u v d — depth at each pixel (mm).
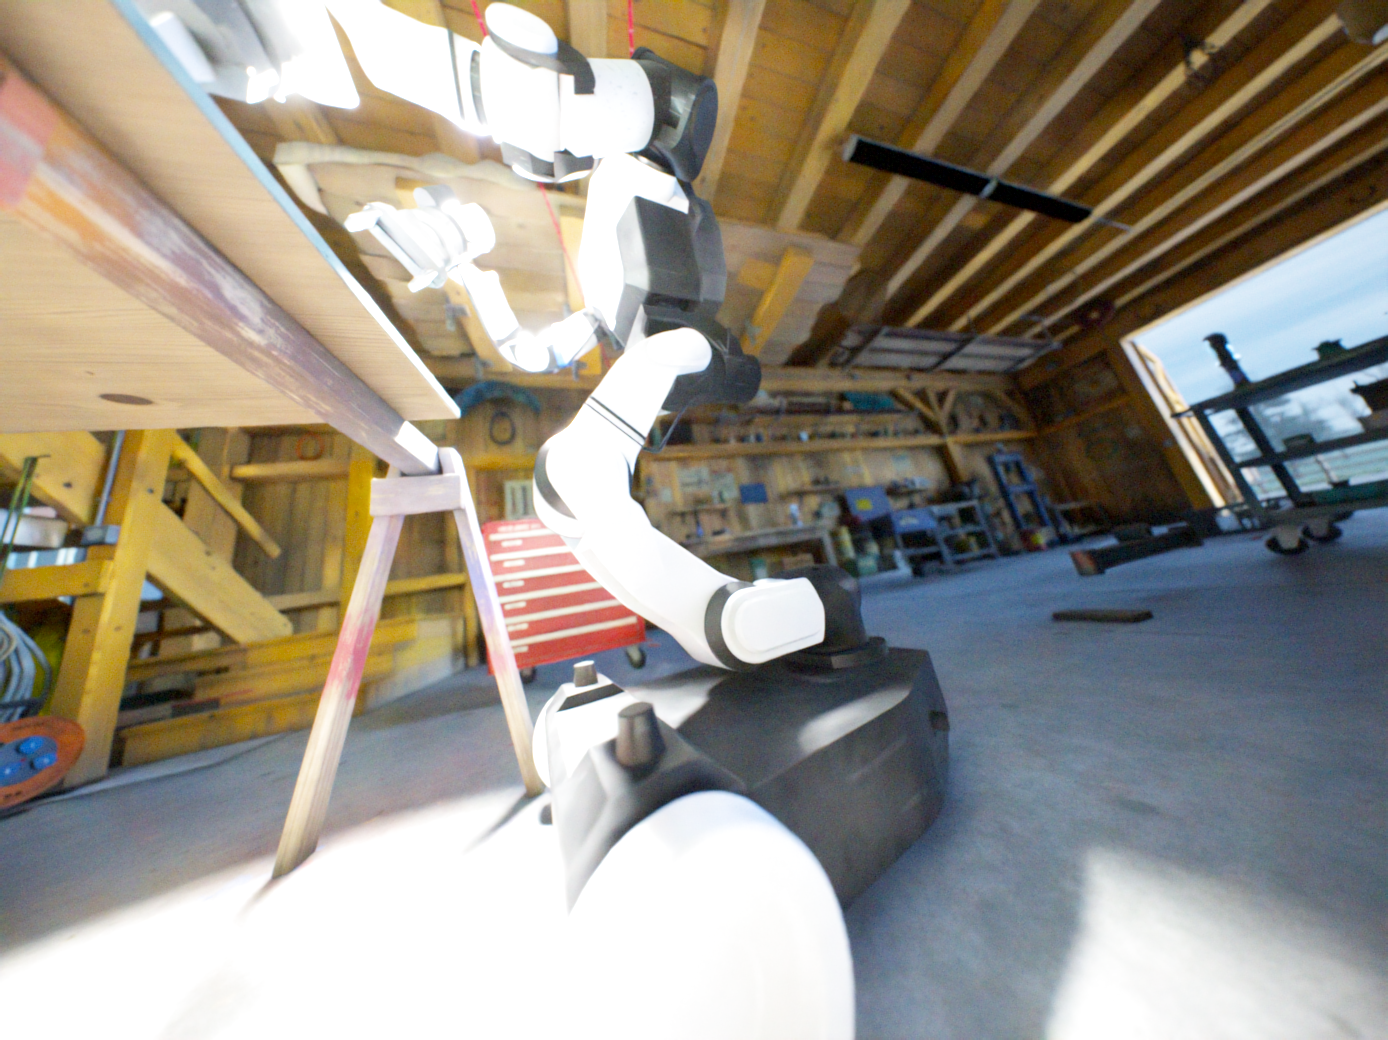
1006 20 1933
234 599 1958
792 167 2580
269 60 314
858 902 321
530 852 472
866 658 550
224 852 607
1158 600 1147
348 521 2912
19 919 505
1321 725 432
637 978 157
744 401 766
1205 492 4518
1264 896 263
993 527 4615
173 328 396
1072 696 627
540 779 633
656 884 173
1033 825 369
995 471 5087
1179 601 1089
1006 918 284
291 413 569
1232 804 347
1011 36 2000
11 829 897
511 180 1596
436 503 703
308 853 549
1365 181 3379
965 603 1762
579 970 158
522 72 375
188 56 258
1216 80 2557
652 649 2154
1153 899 276
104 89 230
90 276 332
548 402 3936
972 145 2722
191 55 260
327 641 2088
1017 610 1391
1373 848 280
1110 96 2557
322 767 567
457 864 473
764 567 3518
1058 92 2302
